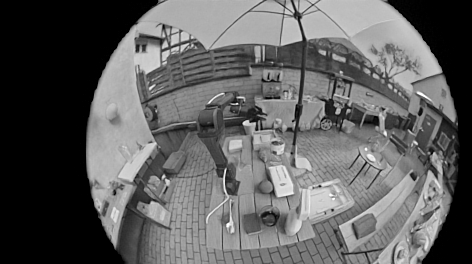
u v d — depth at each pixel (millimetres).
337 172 1645
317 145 2238
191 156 1860
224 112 2878
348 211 1092
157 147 1267
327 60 2287
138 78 1249
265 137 937
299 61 2358
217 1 285
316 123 2641
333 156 1971
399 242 181
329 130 2822
